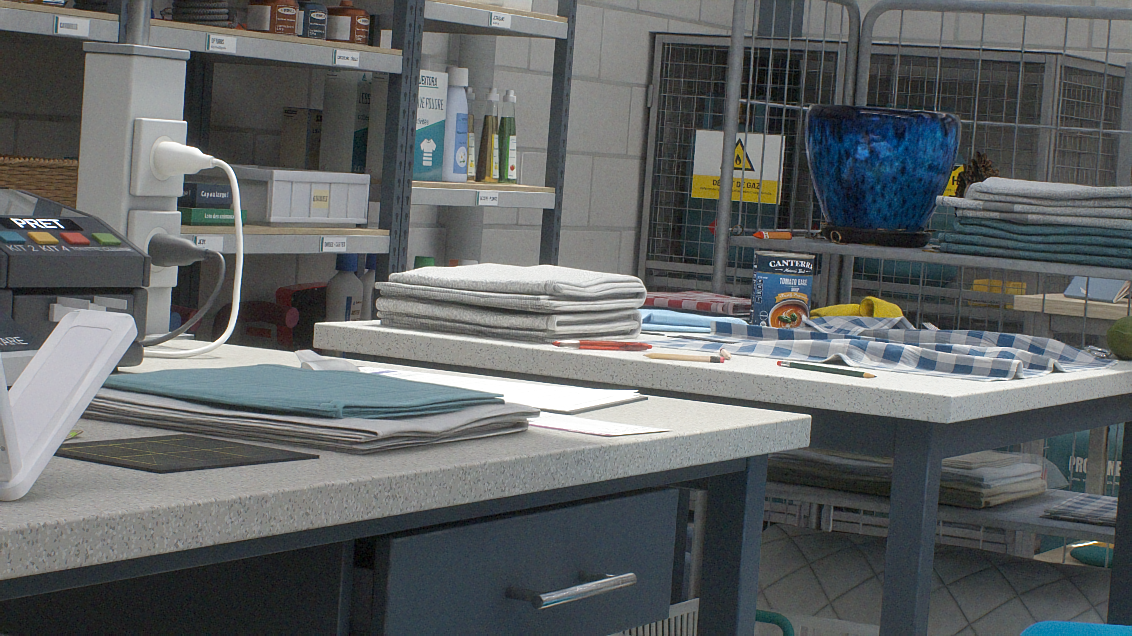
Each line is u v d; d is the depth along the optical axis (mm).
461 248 7298
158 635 2091
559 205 6657
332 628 2015
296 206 5726
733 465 2564
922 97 8802
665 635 4056
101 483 1777
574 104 8001
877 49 8031
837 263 4786
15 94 5744
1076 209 4186
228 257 6502
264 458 1955
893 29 8844
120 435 2050
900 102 8838
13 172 4851
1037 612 4216
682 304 3941
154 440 2013
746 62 8978
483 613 2146
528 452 2139
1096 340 8492
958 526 8258
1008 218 4234
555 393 2614
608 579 2248
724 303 3922
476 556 2127
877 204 4383
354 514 1903
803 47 8144
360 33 5869
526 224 7807
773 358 3346
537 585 2224
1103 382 3512
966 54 7900
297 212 5732
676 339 3541
